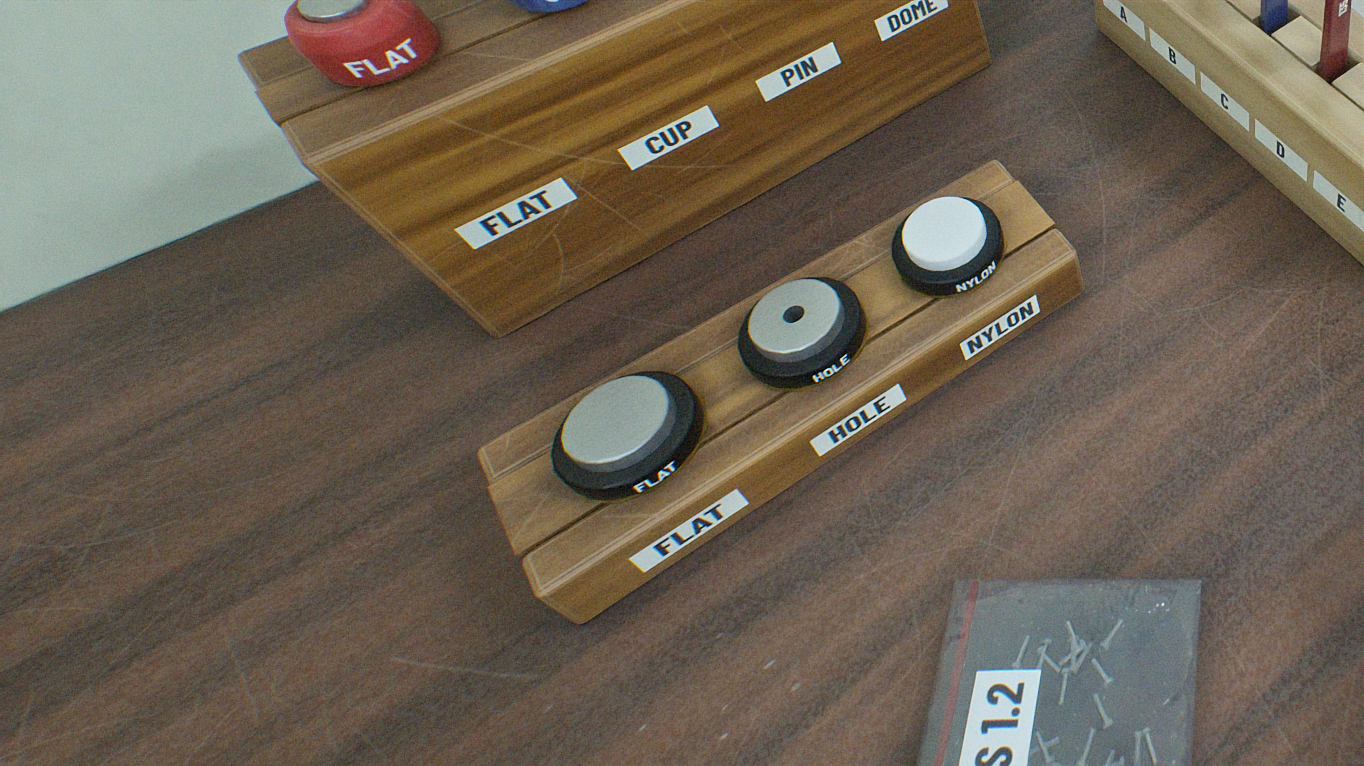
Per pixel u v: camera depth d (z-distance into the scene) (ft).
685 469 0.909
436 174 0.931
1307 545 0.941
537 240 1.026
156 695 0.888
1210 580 0.922
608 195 1.046
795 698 0.870
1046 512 0.957
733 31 1.033
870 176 1.189
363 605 0.921
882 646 0.892
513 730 0.863
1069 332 1.068
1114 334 1.067
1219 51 1.115
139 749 0.868
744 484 0.925
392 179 0.912
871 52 1.158
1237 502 0.963
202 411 1.026
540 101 0.951
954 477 0.977
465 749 0.857
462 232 0.973
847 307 0.976
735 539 0.945
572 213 1.033
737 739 0.854
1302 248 1.134
